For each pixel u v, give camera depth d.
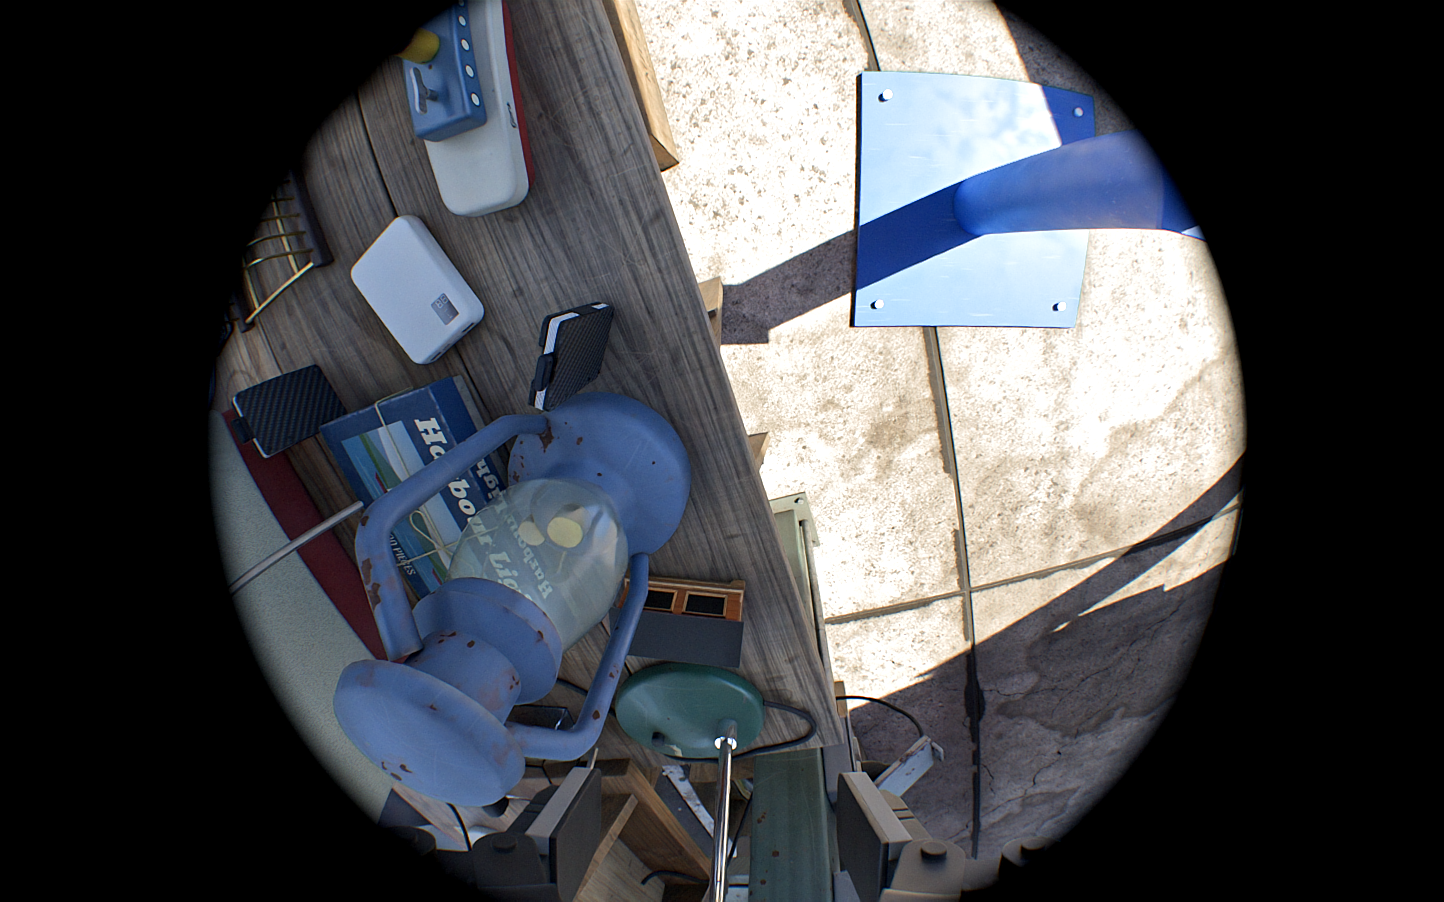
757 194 0.943
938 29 0.779
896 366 1.062
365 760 0.305
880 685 1.482
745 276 1.011
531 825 0.081
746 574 0.396
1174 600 1.268
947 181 0.886
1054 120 0.811
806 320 1.038
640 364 0.329
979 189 0.780
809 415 1.128
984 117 0.829
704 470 0.359
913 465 1.158
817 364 1.076
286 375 0.318
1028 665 1.407
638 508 0.312
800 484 1.205
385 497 0.179
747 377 1.102
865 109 0.848
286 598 0.296
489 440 0.248
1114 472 1.117
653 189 0.283
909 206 0.914
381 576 0.161
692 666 0.436
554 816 0.086
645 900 0.572
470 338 0.331
